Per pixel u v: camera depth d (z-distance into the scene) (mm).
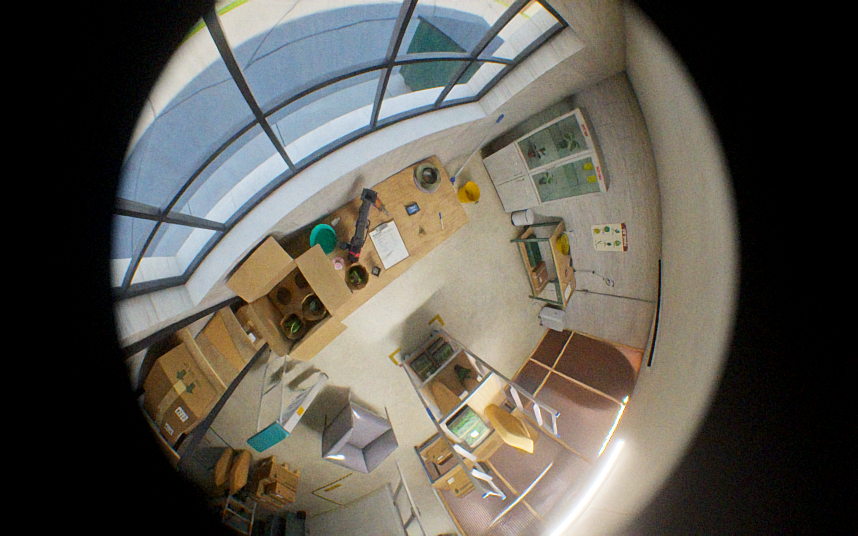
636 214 1305
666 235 754
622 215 1502
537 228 2994
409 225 1419
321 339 939
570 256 2558
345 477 1935
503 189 2649
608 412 2761
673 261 502
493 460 3543
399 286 2288
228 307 790
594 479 606
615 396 1597
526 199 2383
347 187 955
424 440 2544
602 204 1717
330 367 1949
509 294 3096
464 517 3611
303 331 958
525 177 2190
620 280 1857
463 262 2655
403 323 2326
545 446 5359
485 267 2830
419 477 2555
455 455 899
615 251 1796
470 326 2765
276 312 944
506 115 1289
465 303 2702
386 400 2254
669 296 548
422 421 2506
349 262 1250
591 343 2737
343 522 1437
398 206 1377
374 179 1161
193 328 530
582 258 2405
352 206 1240
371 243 1309
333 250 1150
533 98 1035
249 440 608
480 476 813
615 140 1150
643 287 1487
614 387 1724
